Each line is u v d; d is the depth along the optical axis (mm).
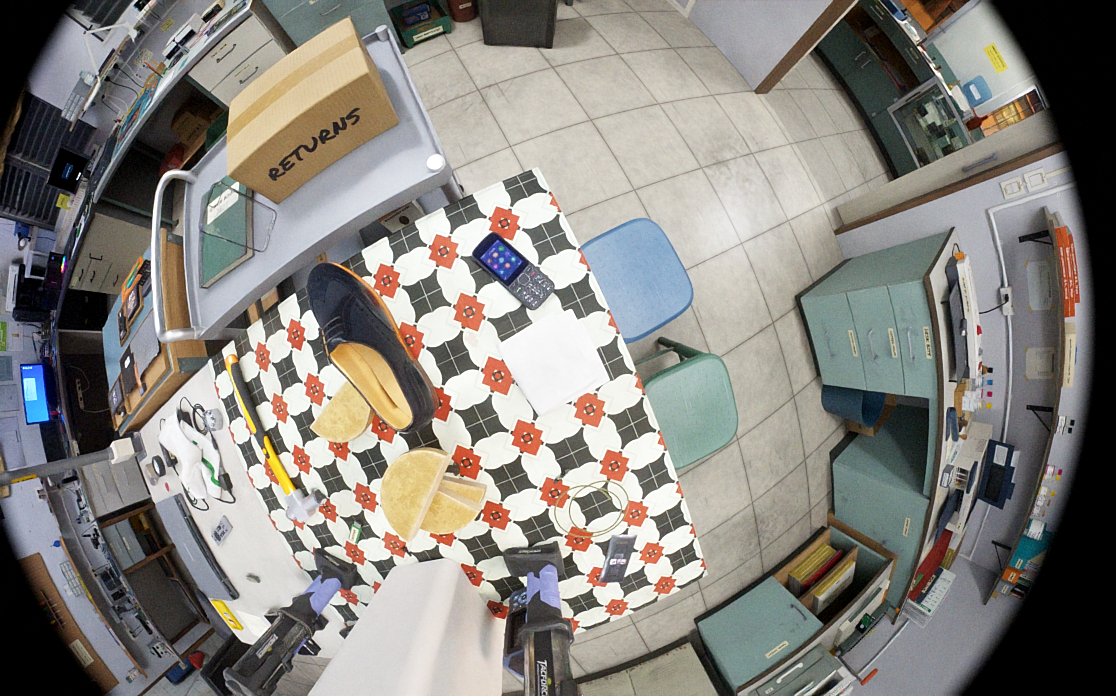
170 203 1172
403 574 394
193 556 386
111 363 384
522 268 434
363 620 280
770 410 1190
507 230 449
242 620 409
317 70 286
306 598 299
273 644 184
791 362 1199
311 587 327
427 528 365
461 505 374
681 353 949
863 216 1051
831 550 968
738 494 1175
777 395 1193
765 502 1173
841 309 883
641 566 431
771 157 1237
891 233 838
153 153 906
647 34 1261
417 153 414
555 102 1233
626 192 1219
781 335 1203
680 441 740
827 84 1280
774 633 726
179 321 441
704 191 1223
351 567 414
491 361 443
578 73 1242
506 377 442
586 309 446
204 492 396
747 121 1243
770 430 1187
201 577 383
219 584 385
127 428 384
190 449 387
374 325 374
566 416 441
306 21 730
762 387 1194
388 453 437
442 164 383
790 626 702
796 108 1257
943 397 420
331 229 387
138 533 885
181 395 435
